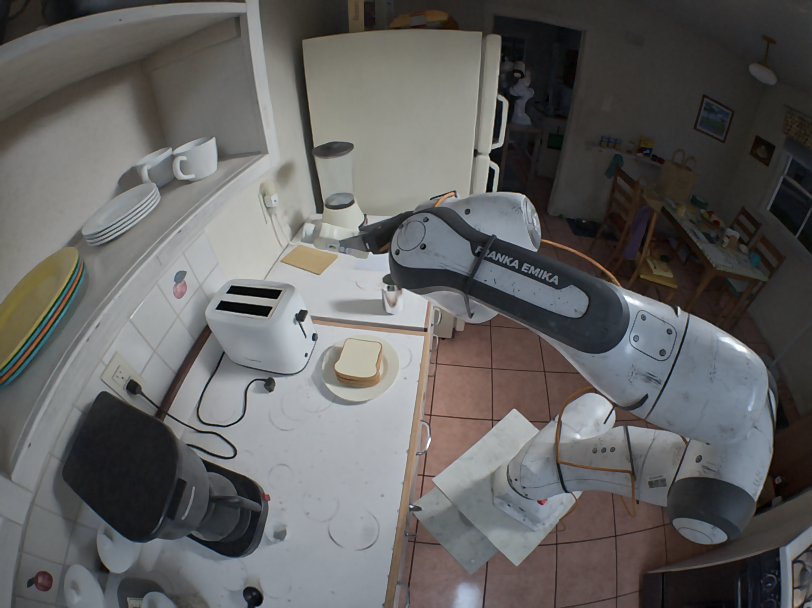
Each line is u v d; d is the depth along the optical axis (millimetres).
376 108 1049
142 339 508
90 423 292
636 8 1480
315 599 381
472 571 1015
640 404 208
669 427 198
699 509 155
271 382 708
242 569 401
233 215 820
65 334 187
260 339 646
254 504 427
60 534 183
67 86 204
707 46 1435
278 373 743
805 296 1320
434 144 1132
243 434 626
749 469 141
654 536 991
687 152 2299
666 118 2139
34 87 112
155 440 302
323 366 758
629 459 327
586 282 223
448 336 1946
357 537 485
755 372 145
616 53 1864
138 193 356
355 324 915
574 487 397
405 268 308
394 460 609
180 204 370
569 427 472
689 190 1960
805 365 1242
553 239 2849
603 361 218
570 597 865
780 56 687
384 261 1095
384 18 1011
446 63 900
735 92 1613
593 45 1878
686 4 961
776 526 480
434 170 1211
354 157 1205
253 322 633
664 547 928
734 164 2158
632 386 212
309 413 681
